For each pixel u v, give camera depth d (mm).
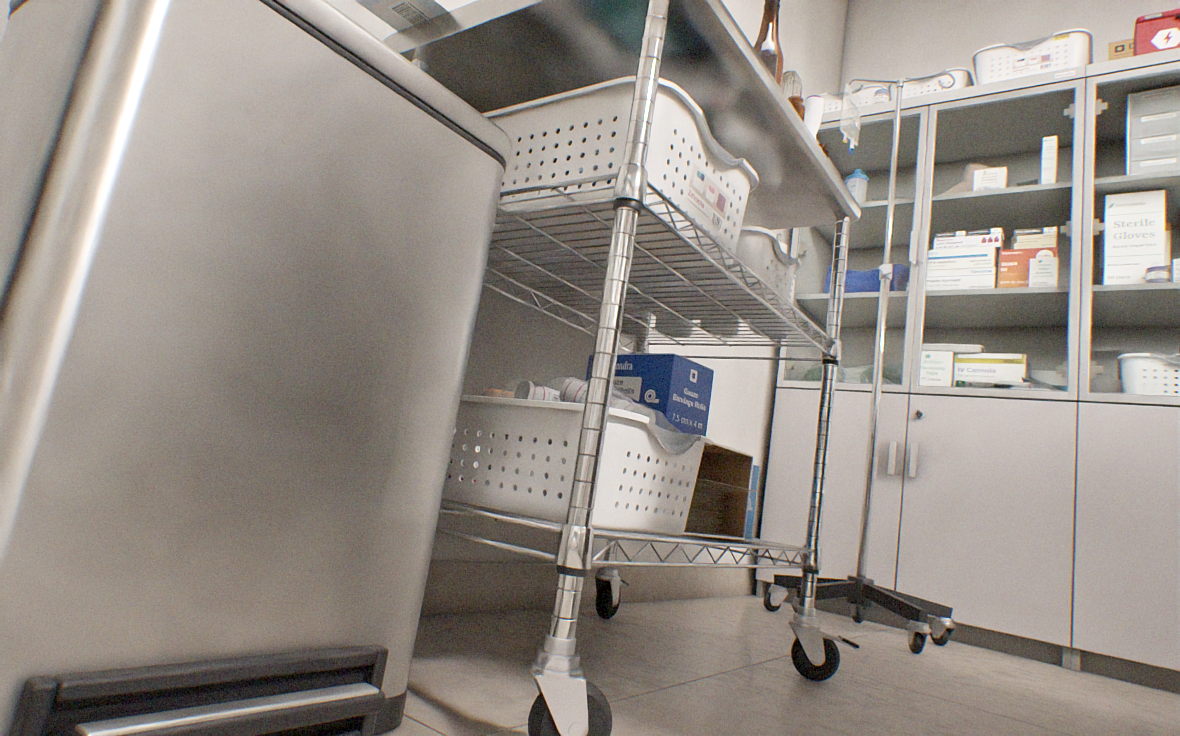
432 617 1205
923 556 2029
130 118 483
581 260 1067
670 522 867
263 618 564
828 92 2909
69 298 456
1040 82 2151
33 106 503
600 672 1021
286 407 578
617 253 725
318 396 601
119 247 478
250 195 551
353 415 629
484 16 938
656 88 768
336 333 614
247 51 547
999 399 2014
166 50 500
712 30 878
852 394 2260
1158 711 1416
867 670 1353
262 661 546
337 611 619
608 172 846
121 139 479
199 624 524
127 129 481
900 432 2148
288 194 576
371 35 637
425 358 695
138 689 475
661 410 1014
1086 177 2020
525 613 1379
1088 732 1134
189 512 517
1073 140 2065
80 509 462
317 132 596
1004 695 1323
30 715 427
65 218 458
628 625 1429
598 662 1079
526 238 1009
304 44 585
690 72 971
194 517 520
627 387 1066
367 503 643
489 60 1021
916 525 2060
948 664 1571
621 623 1438
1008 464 1962
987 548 1943
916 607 1660
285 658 563
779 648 1440
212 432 530
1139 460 1797
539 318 1453
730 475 1160
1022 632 1851
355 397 631
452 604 1261
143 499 492
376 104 644
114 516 478
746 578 2292
